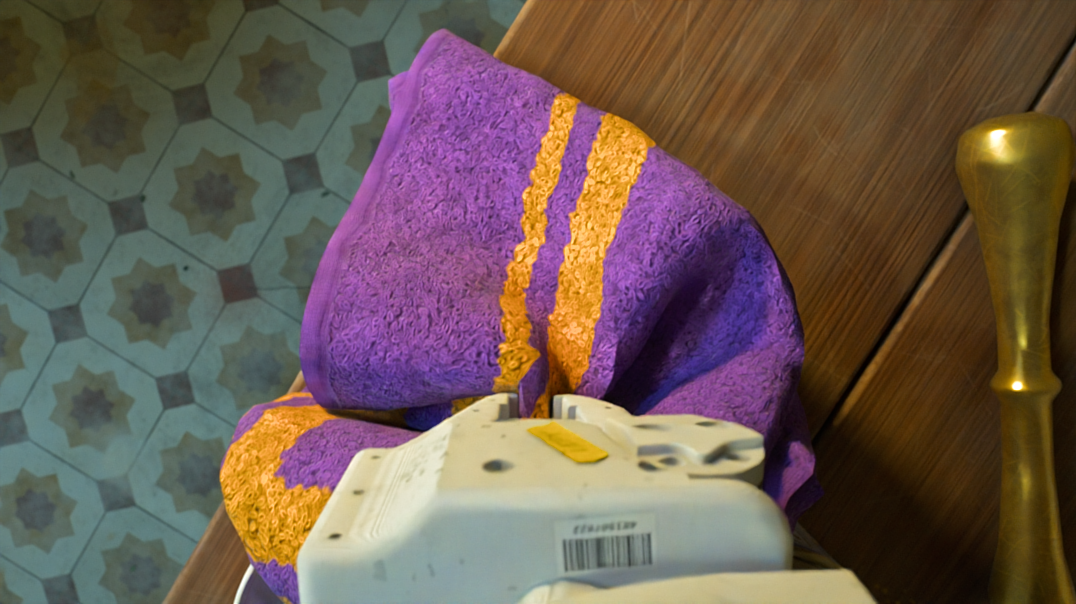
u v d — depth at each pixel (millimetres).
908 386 282
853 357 281
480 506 89
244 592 174
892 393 283
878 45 271
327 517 99
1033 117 241
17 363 1117
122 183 1094
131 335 1115
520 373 179
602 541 90
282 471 165
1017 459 264
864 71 271
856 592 82
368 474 112
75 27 1073
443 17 1080
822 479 285
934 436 284
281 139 1092
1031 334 255
